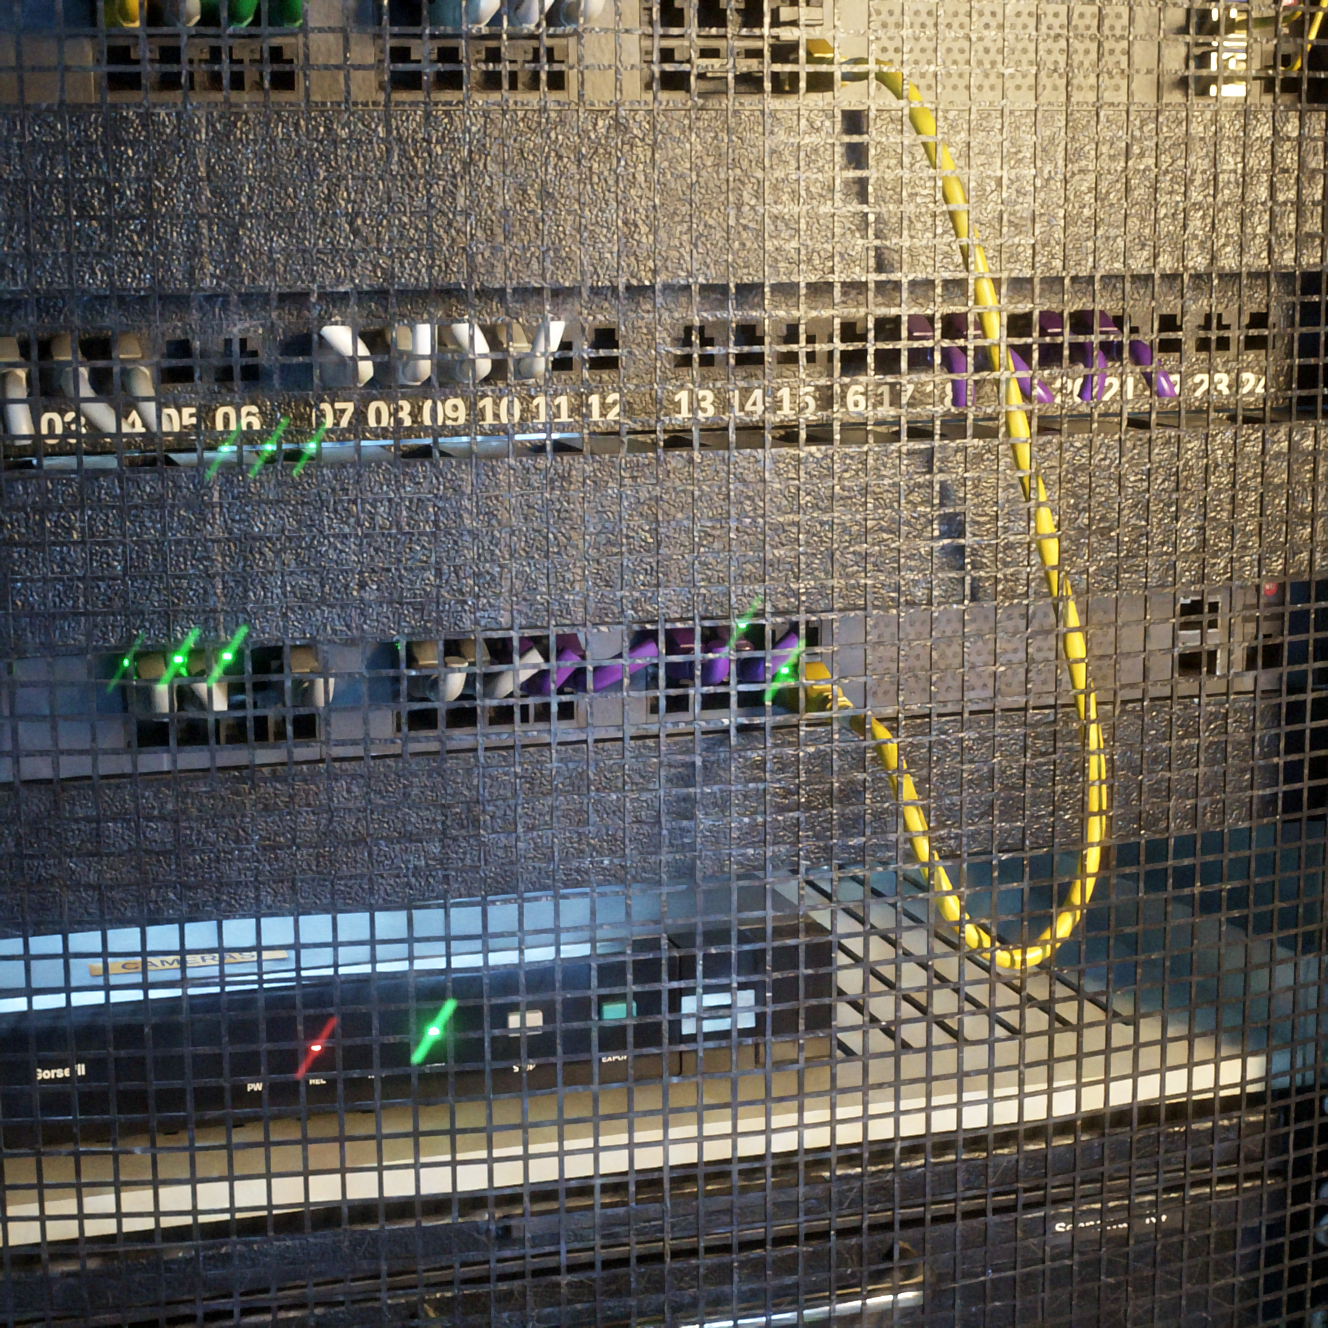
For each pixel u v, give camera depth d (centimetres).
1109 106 66.3
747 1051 81.9
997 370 67.4
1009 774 79.4
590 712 64.5
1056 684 68.6
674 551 69.0
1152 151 71.1
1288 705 81.9
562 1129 66.3
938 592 71.5
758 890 87.1
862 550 70.6
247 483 65.3
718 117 67.3
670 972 80.7
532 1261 76.6
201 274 64.1
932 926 68.4
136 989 63.8
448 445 71.7
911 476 66.0
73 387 61.0
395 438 62.3
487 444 71.9
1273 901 73.0
